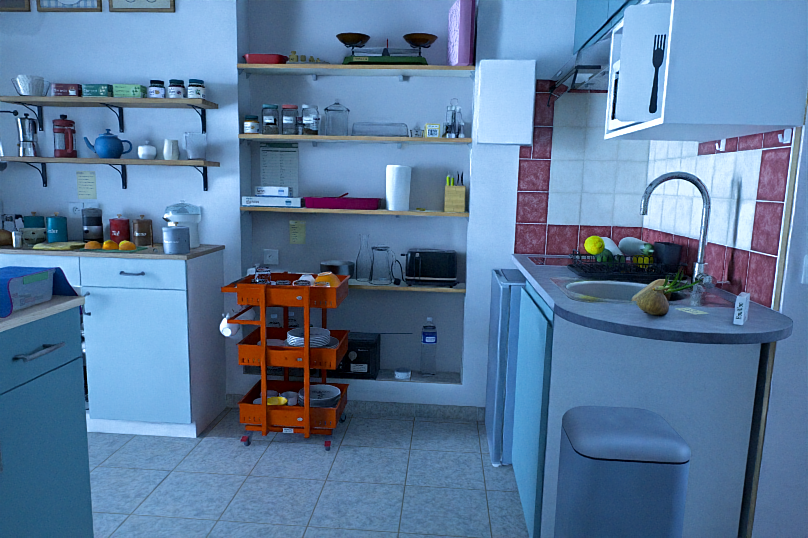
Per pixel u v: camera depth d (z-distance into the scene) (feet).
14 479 4.503
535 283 7.085
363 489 7.854
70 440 5.173
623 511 4.816
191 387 9.051
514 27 9.220
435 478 8.193
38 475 4.773
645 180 9.400
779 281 5.596
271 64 9.554
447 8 9.809
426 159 10.217
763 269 5.868
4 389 4.367
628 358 5.850
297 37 10.067
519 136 9.025
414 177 10.281
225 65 9.652
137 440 9.146
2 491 4.383
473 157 9.575
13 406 4.465
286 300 8.572
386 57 9.513
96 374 9.069
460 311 10.586
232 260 10.154
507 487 7.996
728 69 5.296
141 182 10.064
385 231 10.467
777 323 5.126
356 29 9.972
